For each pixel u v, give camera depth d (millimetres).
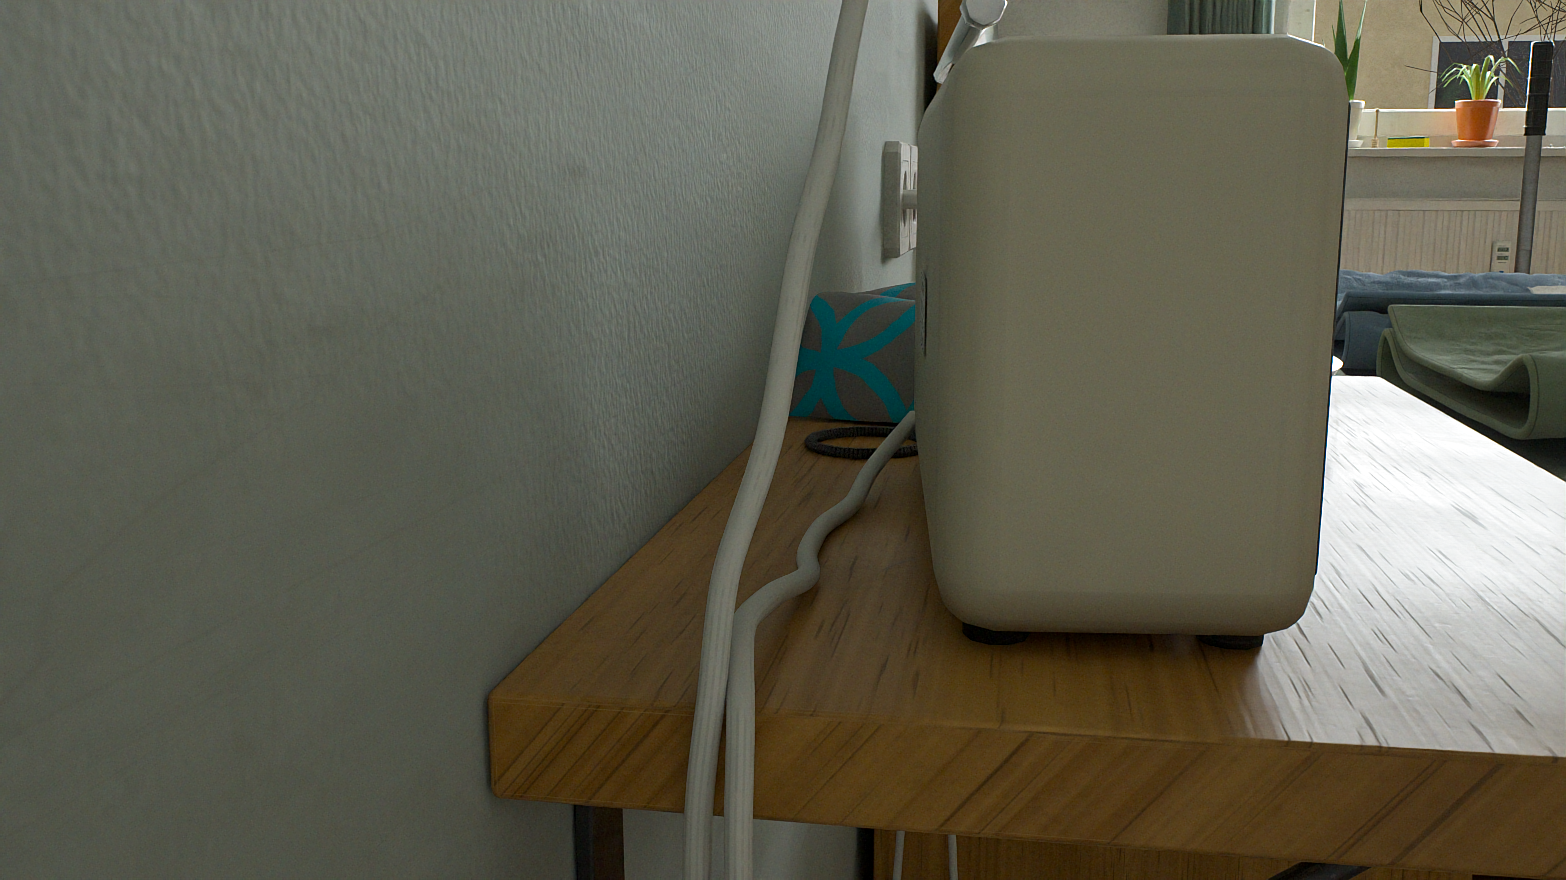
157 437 155
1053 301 248
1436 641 276
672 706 245
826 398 528
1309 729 232
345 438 199
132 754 152
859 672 260
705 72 412
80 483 143
